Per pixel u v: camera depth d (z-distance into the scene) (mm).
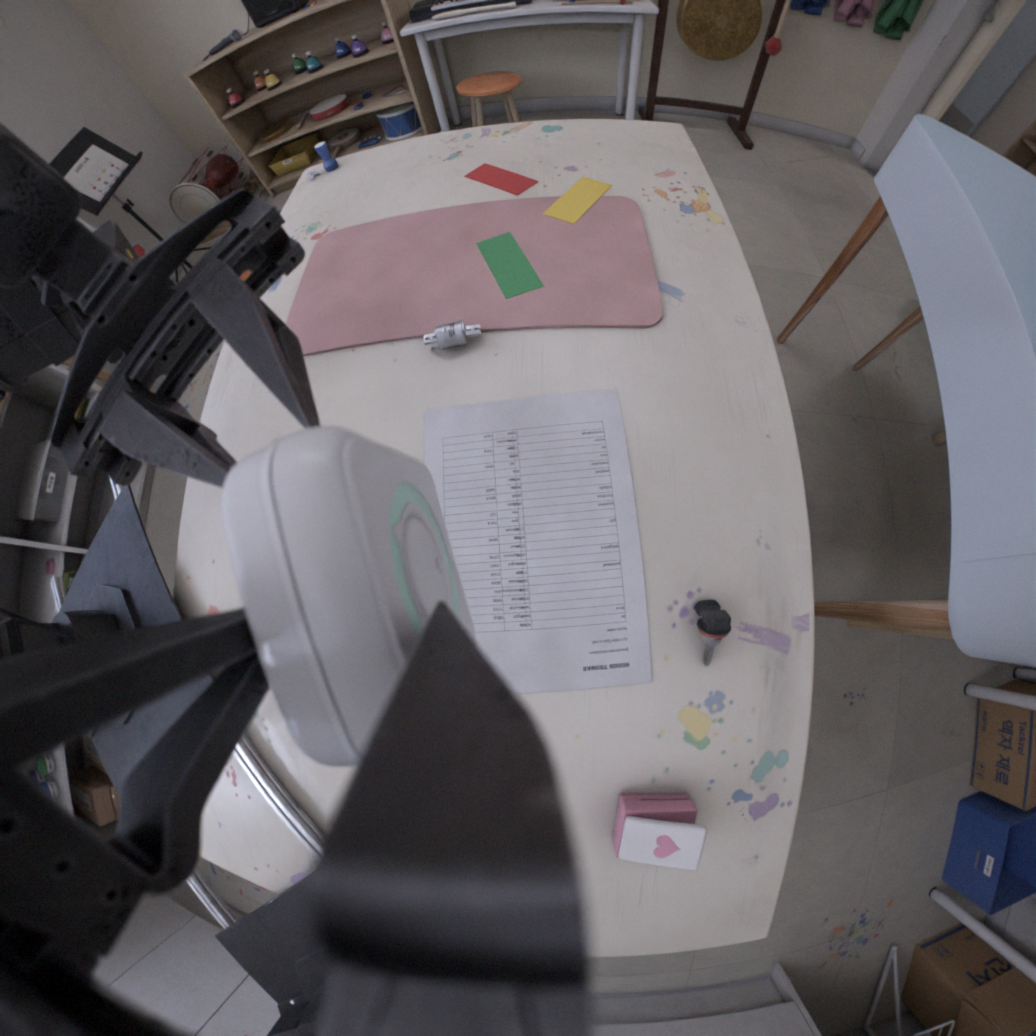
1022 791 438
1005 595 209
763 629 319
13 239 51
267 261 138
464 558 365
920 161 293
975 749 636
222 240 121
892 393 922
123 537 400
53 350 123
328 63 920
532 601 350
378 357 425
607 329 399
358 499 74
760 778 288
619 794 305
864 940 555
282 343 134
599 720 322
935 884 553
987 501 250
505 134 509
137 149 946
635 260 411
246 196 114
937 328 329
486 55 1083
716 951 646
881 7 494
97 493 1131
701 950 655
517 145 496
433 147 521
